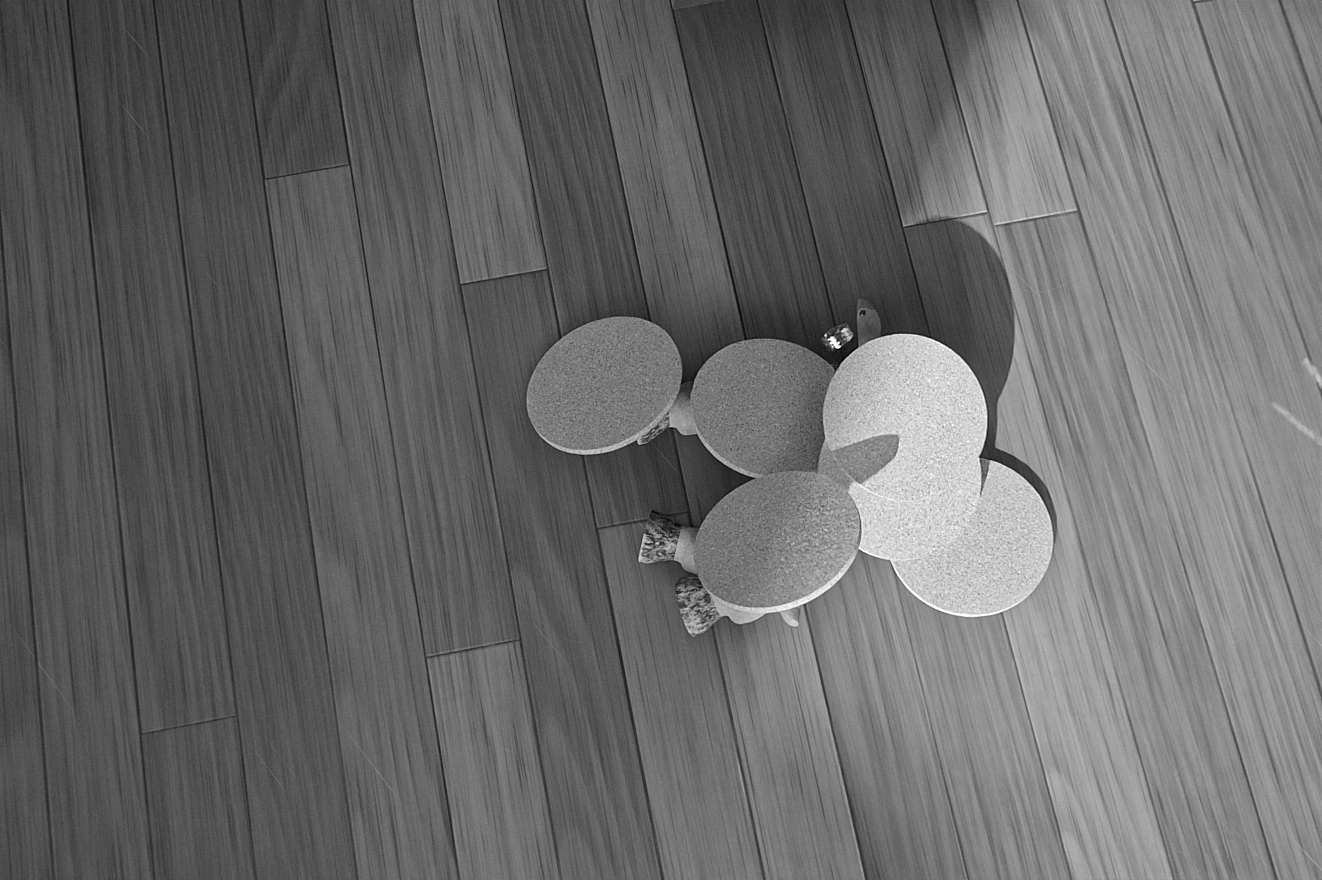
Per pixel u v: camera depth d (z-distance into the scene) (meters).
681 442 1.295
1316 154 1.362
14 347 1.324
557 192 1.359
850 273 1.335
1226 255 1.336
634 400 1.268
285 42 1.403
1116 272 1.333
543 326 1.325
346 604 1.259
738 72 1.390
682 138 1.373
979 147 1.367
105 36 1.407
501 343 1.321
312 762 1.224
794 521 1.218
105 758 1.227
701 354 1.316
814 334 1.320
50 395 1.312
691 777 1.218
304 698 1.238
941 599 1.250
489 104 1.384
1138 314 1.322
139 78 1.395
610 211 1.354
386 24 1.408
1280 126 1.370
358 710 1.235
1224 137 1.367
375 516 1.280
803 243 1.343
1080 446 1.290
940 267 1.336
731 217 1.351
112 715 1.236
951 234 1.344
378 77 1.393
